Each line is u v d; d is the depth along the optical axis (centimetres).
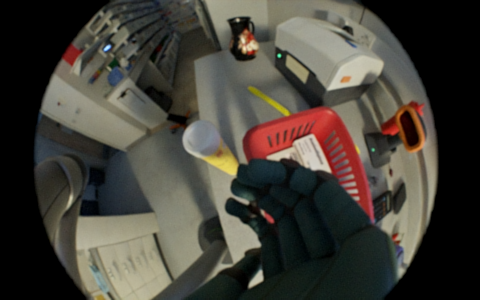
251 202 9.1
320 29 9.5
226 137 25.3
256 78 28.0
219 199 22.6
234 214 8.8
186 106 150.1
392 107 13.1
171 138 141.5
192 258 102.3
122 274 40.0
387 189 14.2
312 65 14.9
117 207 138.7
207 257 59.6
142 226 93.9
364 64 7.9
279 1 26.8
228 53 33.9
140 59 80.2
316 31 10.1
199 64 34.8
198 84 31.4
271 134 17.9
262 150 21.2
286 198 6.8
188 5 159.8
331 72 12.0
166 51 166.1
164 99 141.4
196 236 108.3
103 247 39.3
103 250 37.7
